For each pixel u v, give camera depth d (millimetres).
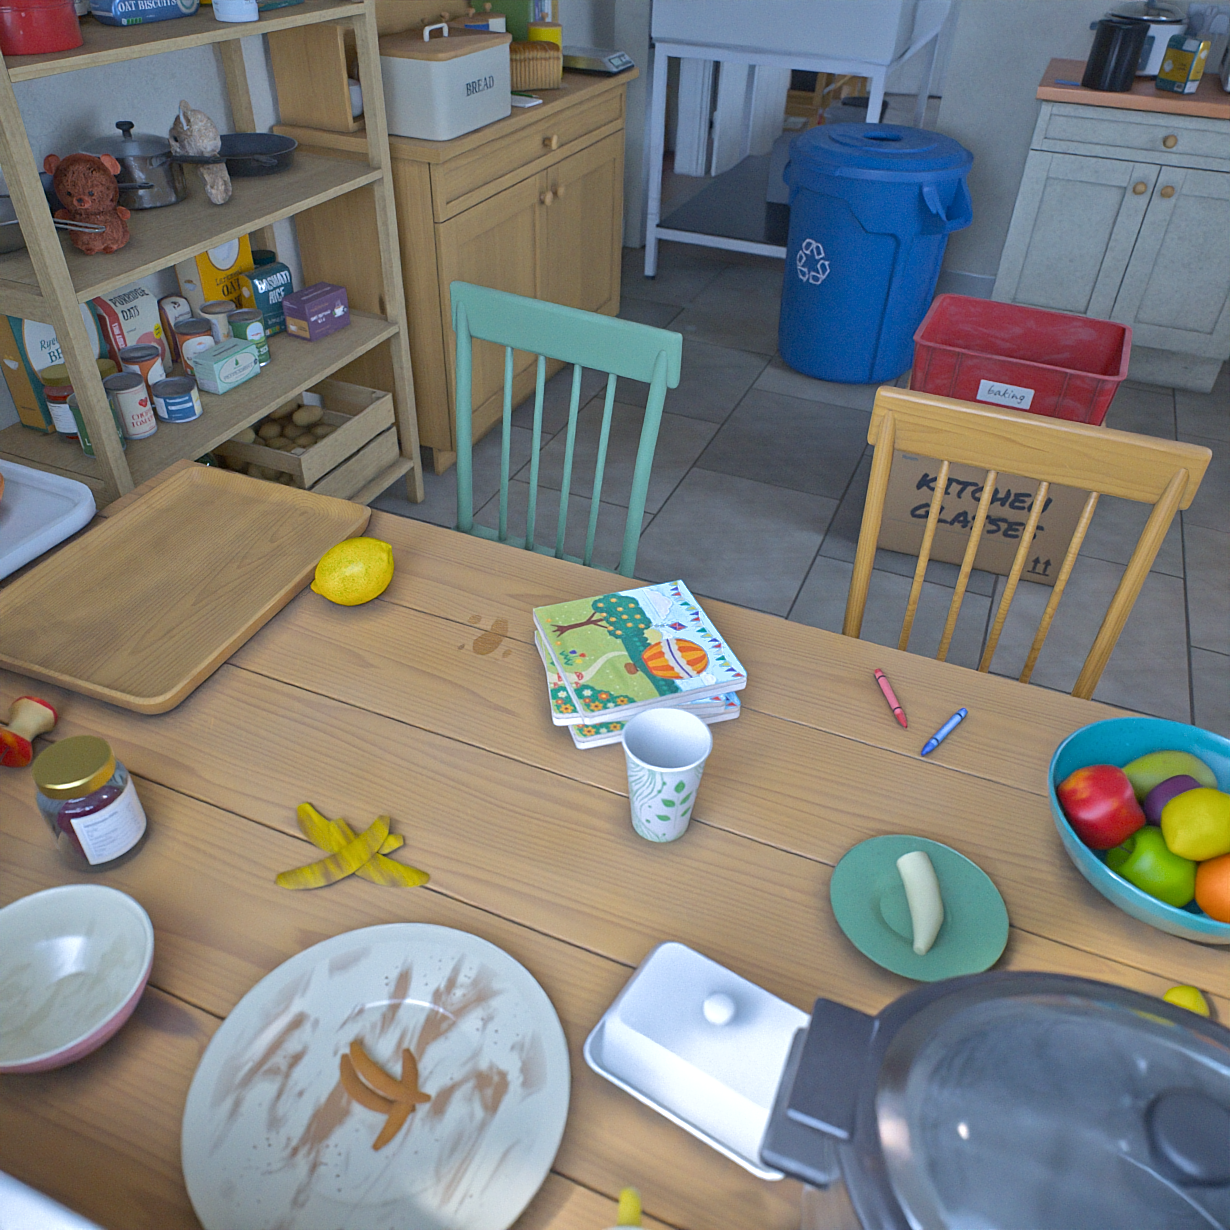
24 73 1435
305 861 899
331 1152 696
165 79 2156
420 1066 747
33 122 1906
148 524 1310
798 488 2928
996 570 2600
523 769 995
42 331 1908
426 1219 656
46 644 1114
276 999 770
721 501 2856
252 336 2210
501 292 1639
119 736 1014
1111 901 850
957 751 1033
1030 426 1338
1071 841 847
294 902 864
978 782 999
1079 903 887
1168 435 3267
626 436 3149
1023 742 1046
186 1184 661
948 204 3157
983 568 2610
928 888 853
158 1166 691
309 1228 650
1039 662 2330
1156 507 1328
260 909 857
